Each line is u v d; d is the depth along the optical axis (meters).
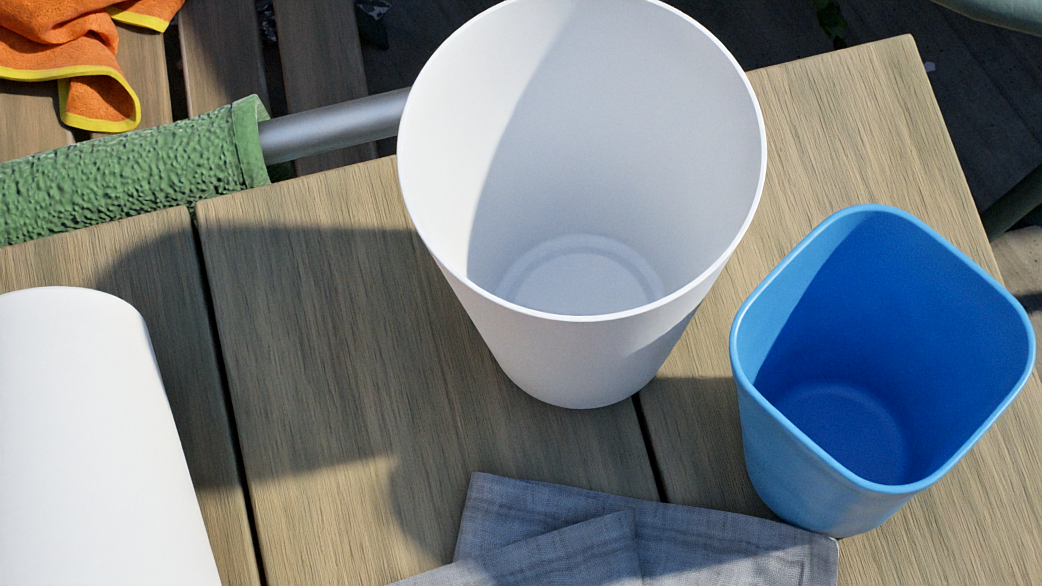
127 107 0.999
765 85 0.571
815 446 0.424
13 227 0.616
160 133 0.622
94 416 0.470
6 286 0.553
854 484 0.421
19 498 0.451
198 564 0.465
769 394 0.519
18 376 0.473
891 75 0.571
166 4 1.020
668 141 0.489
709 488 0.523
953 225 0.551
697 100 0.464
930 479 0.420
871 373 0.518
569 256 0.548
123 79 0.987
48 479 0.454
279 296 0.549
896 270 0.466
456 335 0.543
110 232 0.559
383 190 0.561
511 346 0.466
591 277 0.545
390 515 0.523
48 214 0.617
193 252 0.556
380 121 0.631
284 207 0.560
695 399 0.533
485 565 0.508
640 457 0.527
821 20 1.531
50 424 0.464
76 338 0.484
